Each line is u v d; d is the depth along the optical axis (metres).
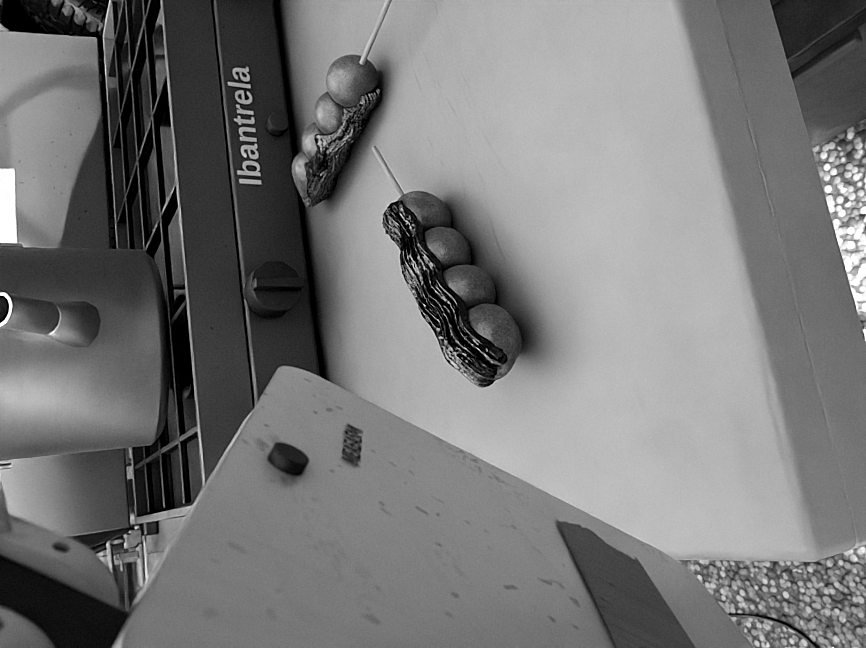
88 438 0.507
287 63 0.538
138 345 0.495
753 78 0.243
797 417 0.207
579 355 0.275
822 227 0.240
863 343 0.235
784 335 0.213
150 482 0.618
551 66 0.283
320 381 0.117
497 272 0.319
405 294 0.392
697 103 0.226
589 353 0.270
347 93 0.395
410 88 0.380
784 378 0.208
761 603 1.008
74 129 0.742
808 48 0.638
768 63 0.250
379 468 0.094
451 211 0.349
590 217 0.267
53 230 0.711
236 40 0.514
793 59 0.652
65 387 0.476
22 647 0.052
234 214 0.482
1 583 0.058
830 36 0.625
